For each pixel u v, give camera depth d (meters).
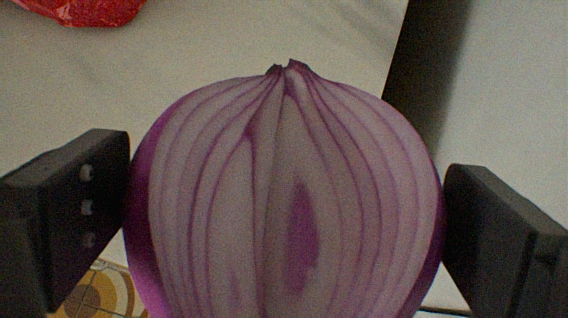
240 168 0.100
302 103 0.113
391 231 0.092
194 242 0.087
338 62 0.340
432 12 0.520
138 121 0.313
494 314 0.080
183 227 0.087
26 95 0.309
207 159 0.094
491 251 0.083
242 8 0.343
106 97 0.315
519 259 0.074
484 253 0.086
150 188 0.083
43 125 0.305
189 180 0.091
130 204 0.087
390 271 0.089
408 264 0.087
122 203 0.095
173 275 0.083
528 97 0.235
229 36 0.336
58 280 0.076
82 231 0.084
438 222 0.089
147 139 0.090
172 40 0.331
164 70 0.324
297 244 0.098
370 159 0.100
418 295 0.090
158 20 0.334
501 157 0.241
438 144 0.347
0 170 0.295
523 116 0.233
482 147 0.268
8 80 0.311
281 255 0.099
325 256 0.095
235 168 0.099
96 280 1.106
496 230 0.082
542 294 0.070
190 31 0.334
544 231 0.073
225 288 0.091
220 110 0.102
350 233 0.095
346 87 0.111
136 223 0.084
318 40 0.343
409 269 0.087
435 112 0.381
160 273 0.081
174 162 0.089
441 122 0.357
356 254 0.092
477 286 0.087
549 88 0.218
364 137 0.103
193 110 0.096
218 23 0.338
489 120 0.271
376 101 0.105
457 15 0.415
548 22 0.241
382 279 0.089
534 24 0.256
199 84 0.324
